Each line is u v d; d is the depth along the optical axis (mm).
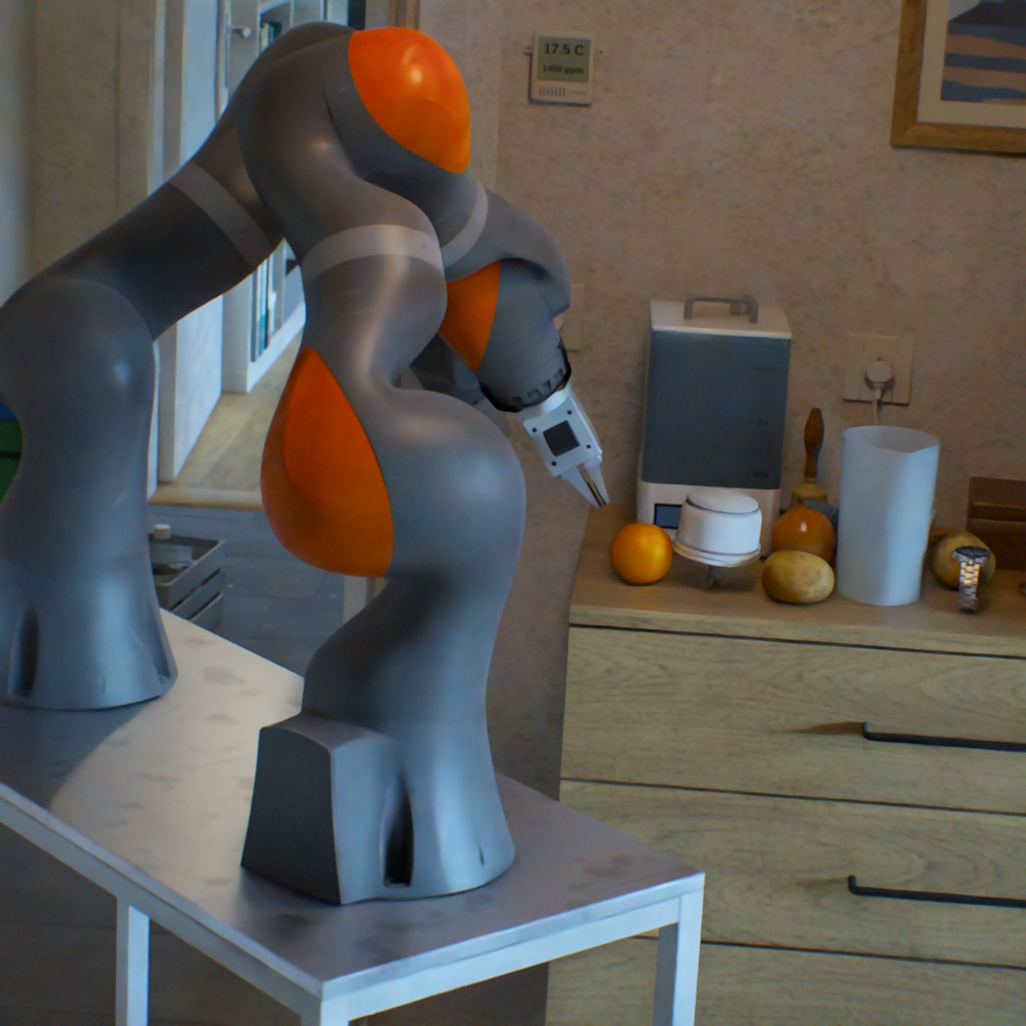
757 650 3122
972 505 3353
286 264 8849
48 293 2890
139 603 2974
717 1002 3236
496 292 2968
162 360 6793
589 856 2613
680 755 3161
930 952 3199
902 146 3447
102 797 2692
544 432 3093
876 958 3208
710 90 3447
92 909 4340
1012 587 3295
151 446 6715
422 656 2480
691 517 3179
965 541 3265
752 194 3476
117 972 3434
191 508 6680
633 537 3192
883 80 3428
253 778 2764
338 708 2491
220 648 3161
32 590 2924
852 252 3485
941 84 3413
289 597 6014
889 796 3155
